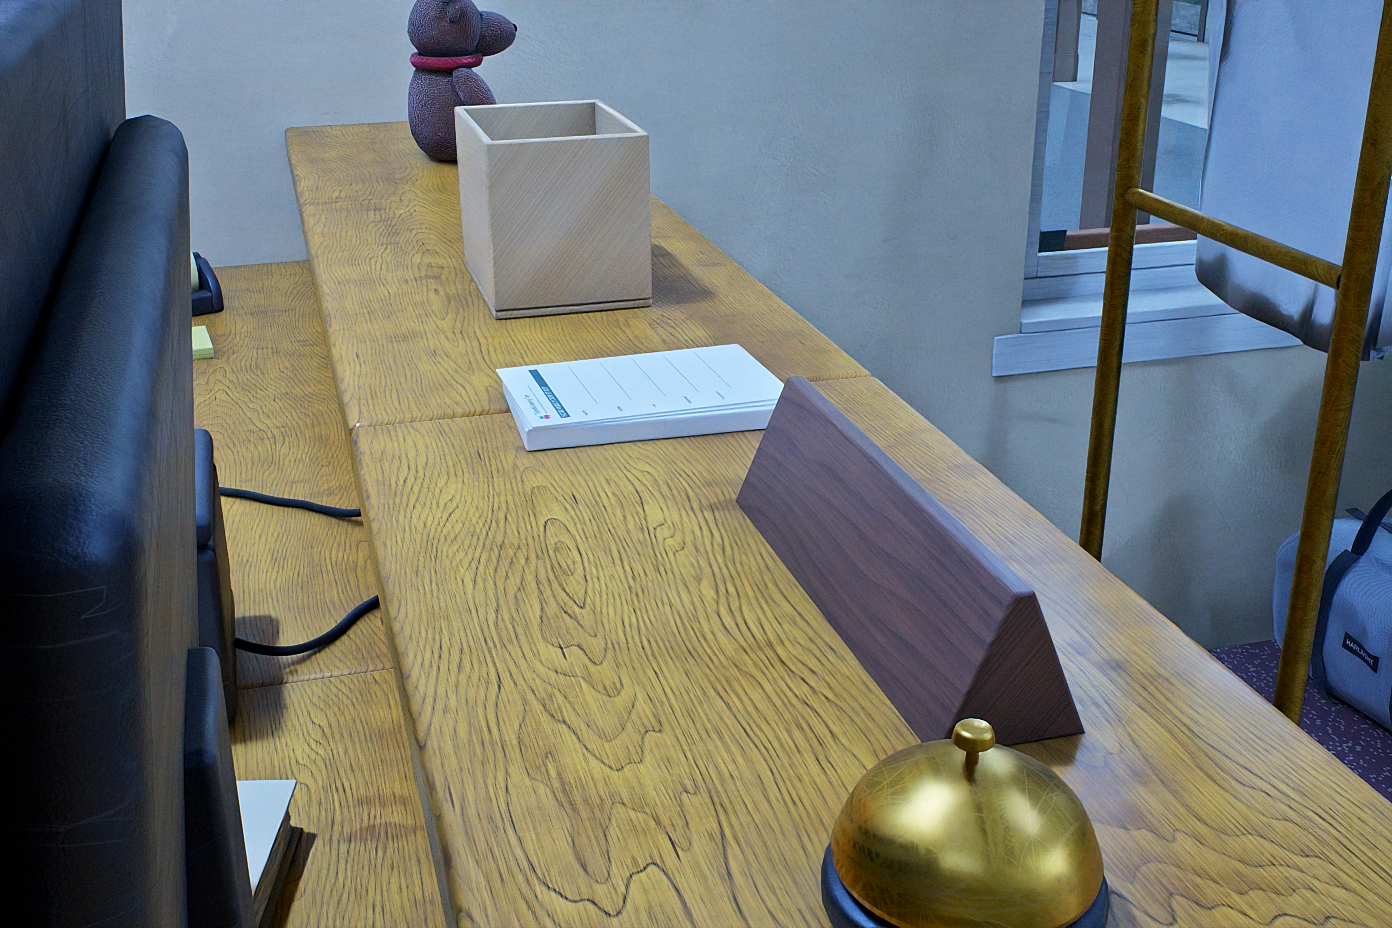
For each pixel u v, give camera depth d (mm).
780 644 623
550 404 845
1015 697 543
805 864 490
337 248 1227
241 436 1274
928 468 794
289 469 1207
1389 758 2029
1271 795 523
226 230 1773
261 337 1526
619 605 655
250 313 1604
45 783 220
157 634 254
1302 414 2290
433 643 626
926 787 445
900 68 1922
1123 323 1989
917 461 802
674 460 806
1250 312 1883
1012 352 2108
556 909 470
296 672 914
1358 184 1503
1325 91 1737
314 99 1747
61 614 211
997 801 438
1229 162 1888
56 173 339
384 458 812
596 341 997
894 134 1952
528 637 630
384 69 1755
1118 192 1927
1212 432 2257
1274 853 493
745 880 482
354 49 1739
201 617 820
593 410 836
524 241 1026
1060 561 691
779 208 1947
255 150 1750
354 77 1750
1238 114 1861
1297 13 1750
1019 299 2088
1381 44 1451
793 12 1859
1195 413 2237
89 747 220
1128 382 2185
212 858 390
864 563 626
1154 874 484
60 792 220
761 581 675
